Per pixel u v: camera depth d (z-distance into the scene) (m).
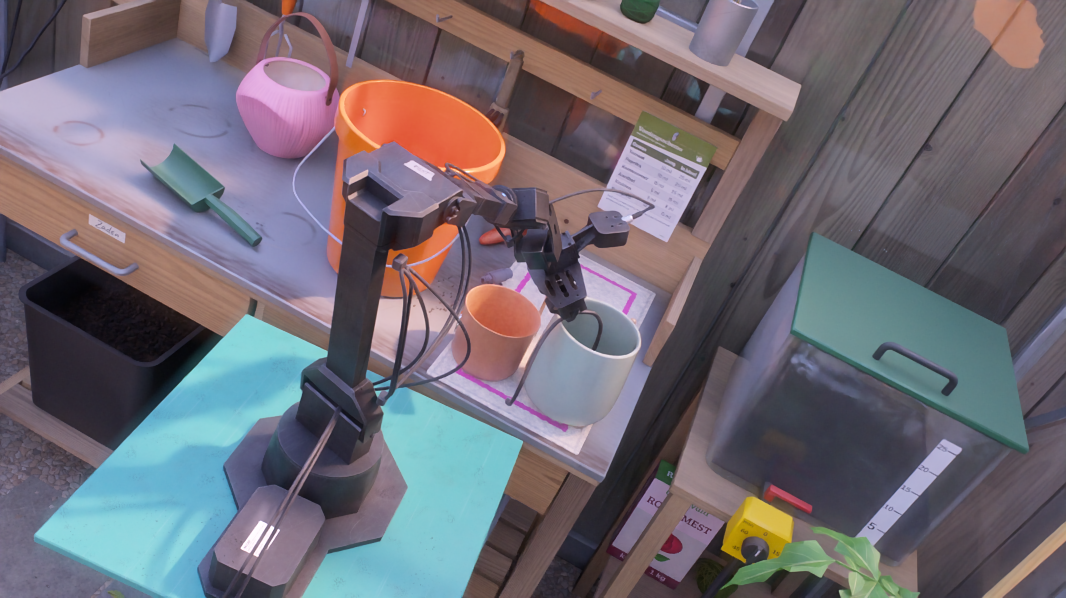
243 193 1.551
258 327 1.255
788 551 0.681
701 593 1.921
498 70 1.772
